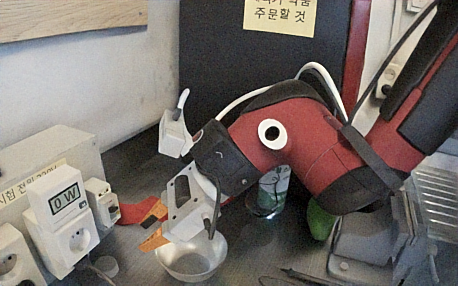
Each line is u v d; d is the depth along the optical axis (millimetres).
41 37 436
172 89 888
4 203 313
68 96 534
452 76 195
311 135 314
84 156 442
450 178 805
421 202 682
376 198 278
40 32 416
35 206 303
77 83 548
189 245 517
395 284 655
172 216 384
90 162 458
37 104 467
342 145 294
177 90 916
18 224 337
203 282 451
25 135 456
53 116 510
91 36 546
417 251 420
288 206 655
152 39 737
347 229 478
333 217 536
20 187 334
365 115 927
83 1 479
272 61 576
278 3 521
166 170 777
